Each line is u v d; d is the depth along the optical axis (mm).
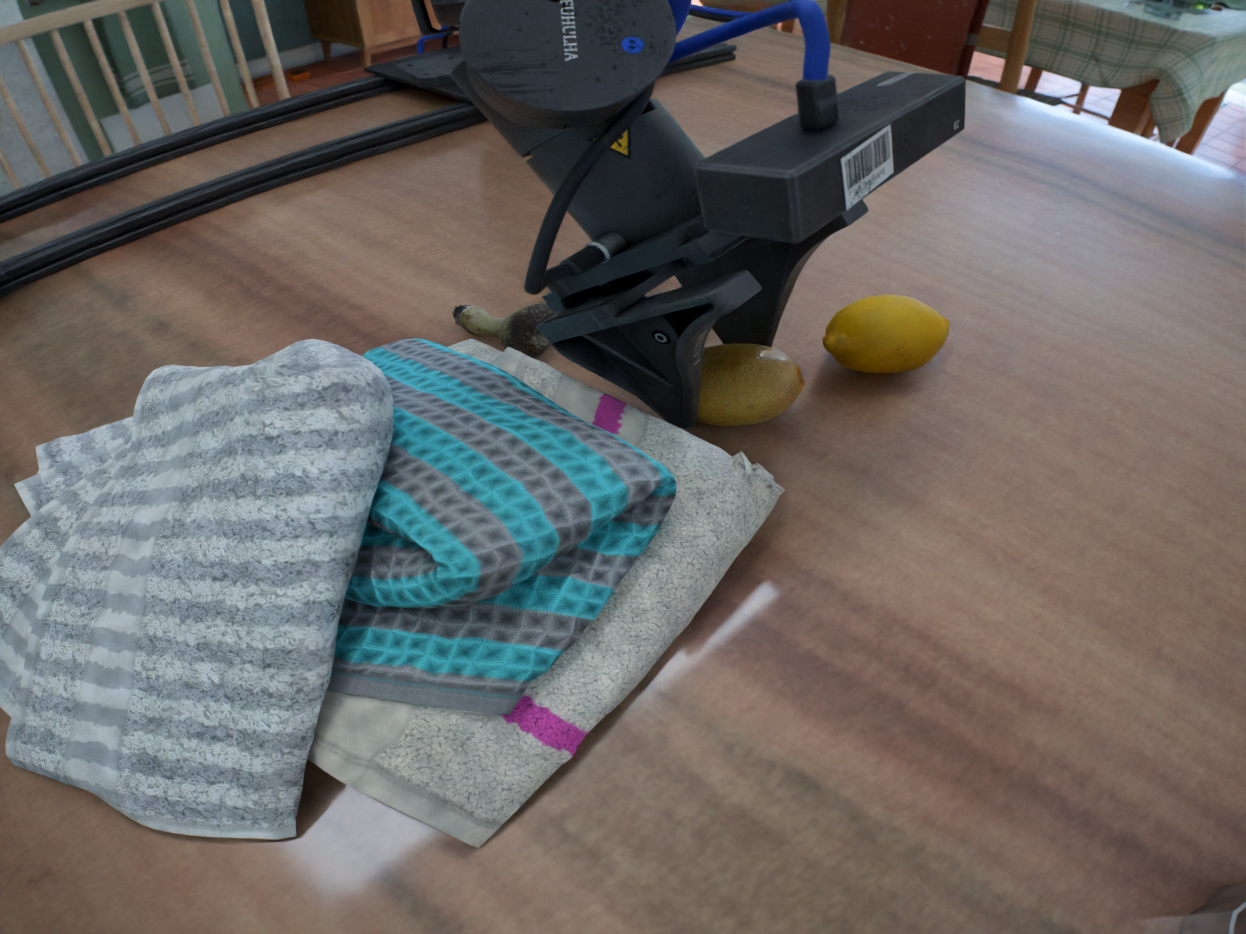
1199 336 446
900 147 233
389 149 604
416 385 322
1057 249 510
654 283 310
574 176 251
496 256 488
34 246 519
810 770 265
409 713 250
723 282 264
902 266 486
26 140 1398
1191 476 363
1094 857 237
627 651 276
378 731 247
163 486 285
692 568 294
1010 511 347
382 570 263
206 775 237
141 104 1587
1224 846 235
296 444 244
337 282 469
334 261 487
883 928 224
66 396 399
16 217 555
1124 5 1244
